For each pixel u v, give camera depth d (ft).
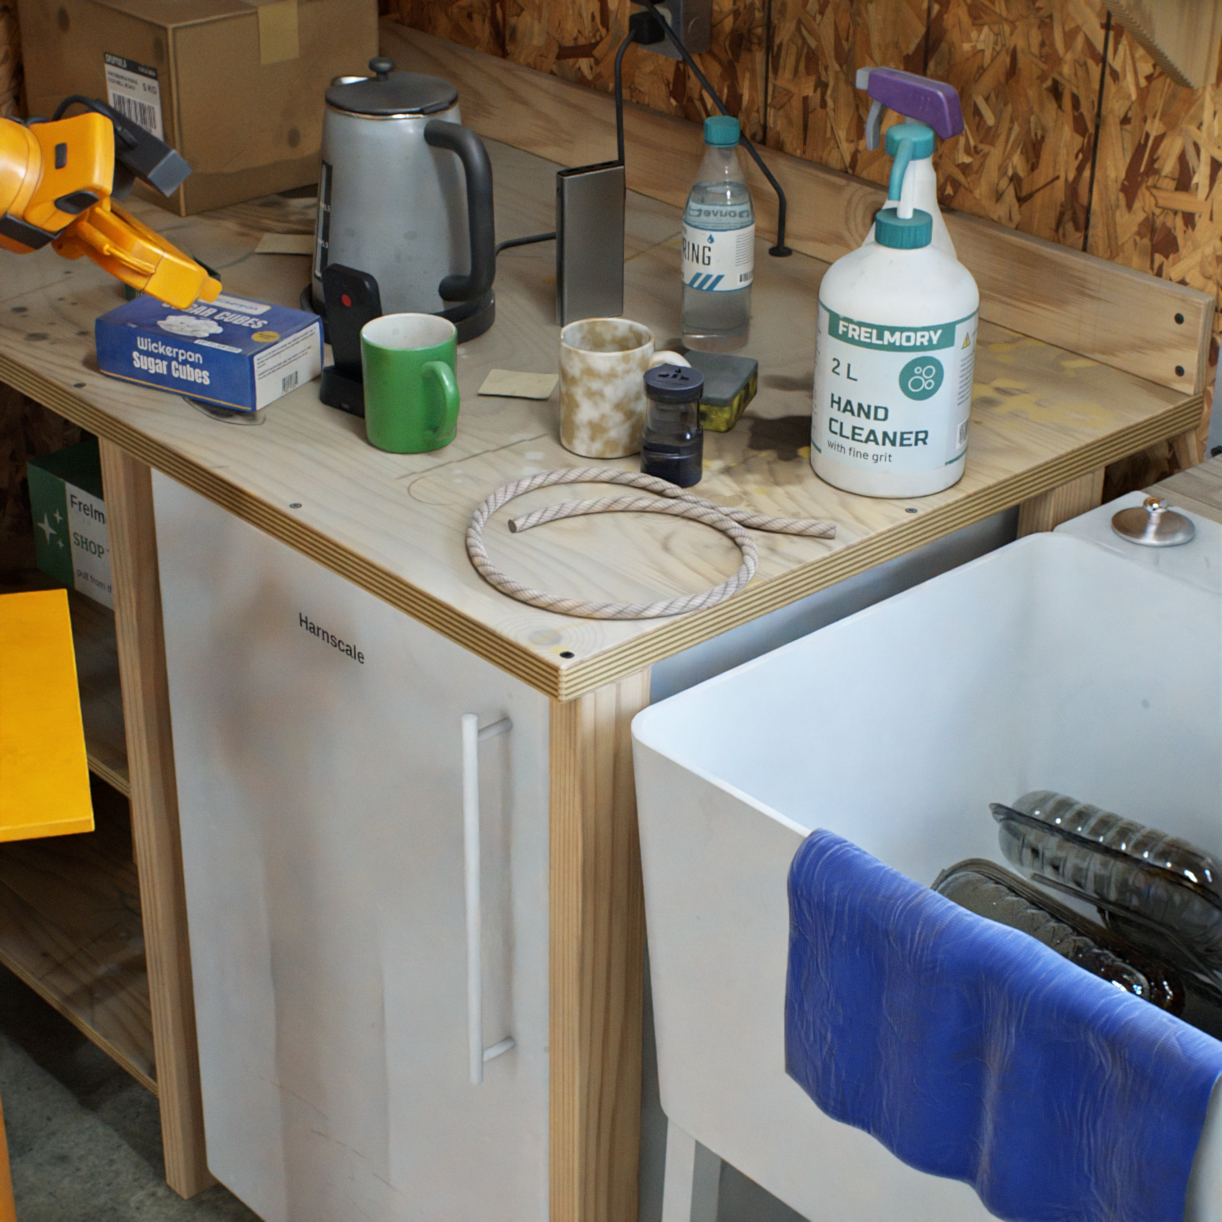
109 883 9.476
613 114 8.753
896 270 6.421
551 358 7.463
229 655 7.240
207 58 8.350
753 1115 6.010
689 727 6.017
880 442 6.547
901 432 6.528
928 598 6.499
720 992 5.925
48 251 8.220
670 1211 6.528
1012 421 7.090
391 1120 7.377
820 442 6.678
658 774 5.789
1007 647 6.805
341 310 7.001
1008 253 7.603
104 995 8.866
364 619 6.628
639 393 6.770
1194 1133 4.796
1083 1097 5.027
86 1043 9.310
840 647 6.315
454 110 7.367
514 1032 6.706
